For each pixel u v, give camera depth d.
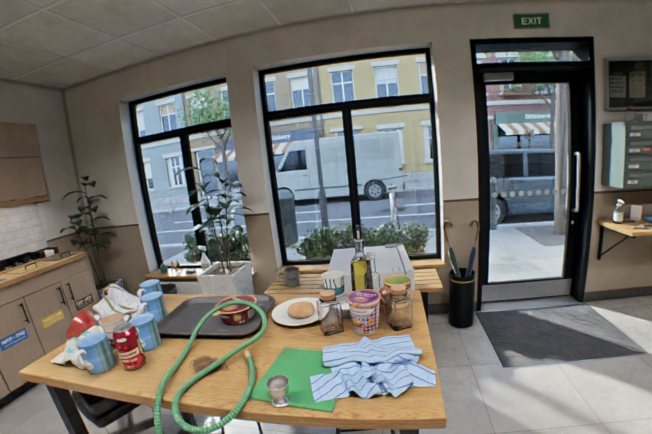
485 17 2.142
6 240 2.251
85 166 2.977
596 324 2.168
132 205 2.988
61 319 2.248
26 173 2.269
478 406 1.638
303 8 2.121
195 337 0.883
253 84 2.533
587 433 1.300
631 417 1.322
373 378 0.681
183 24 2.067
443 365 2.054
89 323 0.891
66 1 1.462
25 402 1.821
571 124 2.349
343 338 0.863
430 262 2.717
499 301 2.810
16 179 2.184
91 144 2.904
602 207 2.329
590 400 1.492
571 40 2.069
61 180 2.826
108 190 2.996
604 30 2.006
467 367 1.993
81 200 3.073
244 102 2.581
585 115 2.255
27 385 1.948
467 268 2.484
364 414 0.579
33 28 1.634
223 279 2.487
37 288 2.072
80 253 2.504
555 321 2.327
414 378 0.658
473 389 1.781
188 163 2.941
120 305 1.052
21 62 2.028
